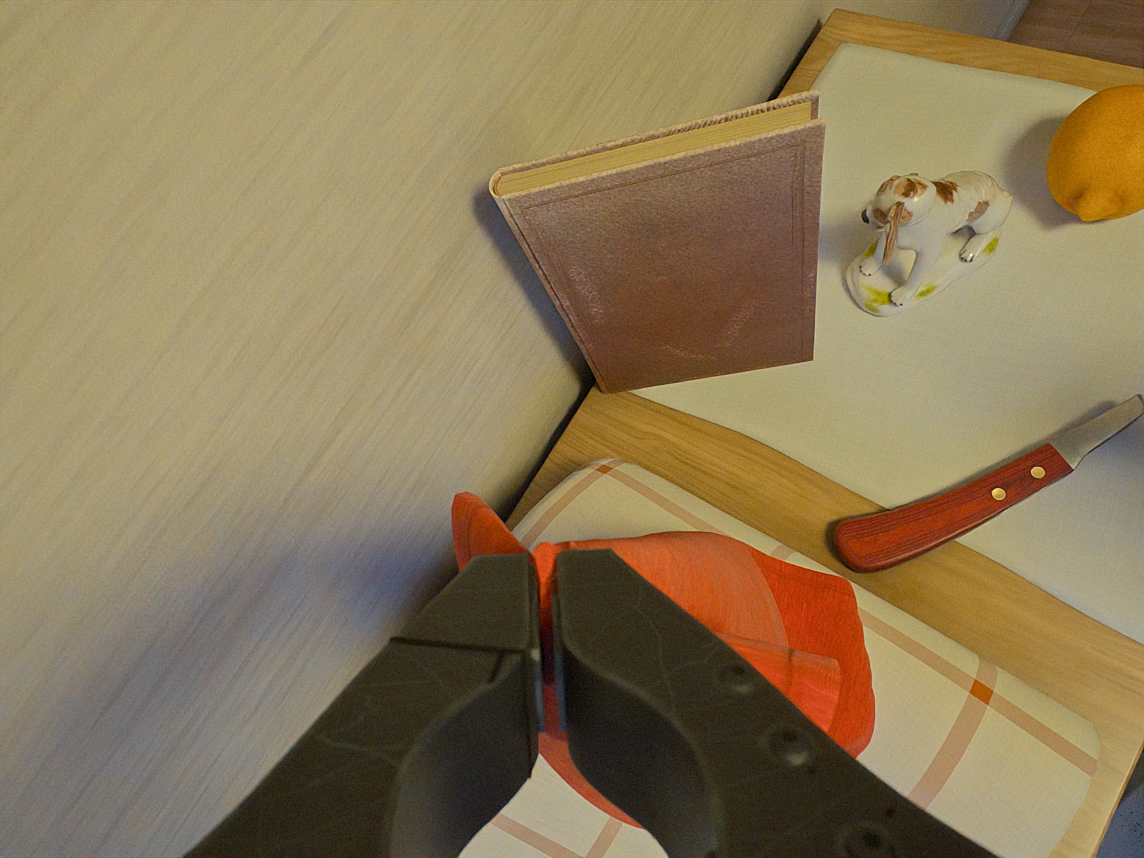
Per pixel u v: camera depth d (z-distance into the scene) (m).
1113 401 0.474
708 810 0.071
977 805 0.354
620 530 0.436
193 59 0.251
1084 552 0.449
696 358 0.529
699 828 0.076
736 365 0.542
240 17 0.258
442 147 0.363
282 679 0.448
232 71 0.263
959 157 0.566
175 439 0.311
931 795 0.363
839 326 0.545
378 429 0.418
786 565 0.418
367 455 0.420
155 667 0.359
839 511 0.499
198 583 0.358
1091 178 0.477
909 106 0.593
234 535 0.363
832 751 0.074
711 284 0.441
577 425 0.577
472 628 0.094
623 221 0.383
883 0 0.801
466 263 0.418
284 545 0.396
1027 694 0.379
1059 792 0.346
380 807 0.070
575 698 0.092
